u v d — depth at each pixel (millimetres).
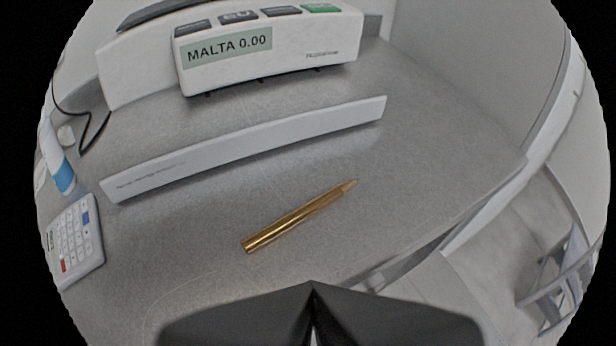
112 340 133
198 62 244
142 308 169
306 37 287
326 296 66
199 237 225
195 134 246
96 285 166
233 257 217
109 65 217
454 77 500
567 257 727
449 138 350
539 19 237
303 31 278
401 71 469
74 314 121
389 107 381
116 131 243
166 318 170
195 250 216
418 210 266
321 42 301
